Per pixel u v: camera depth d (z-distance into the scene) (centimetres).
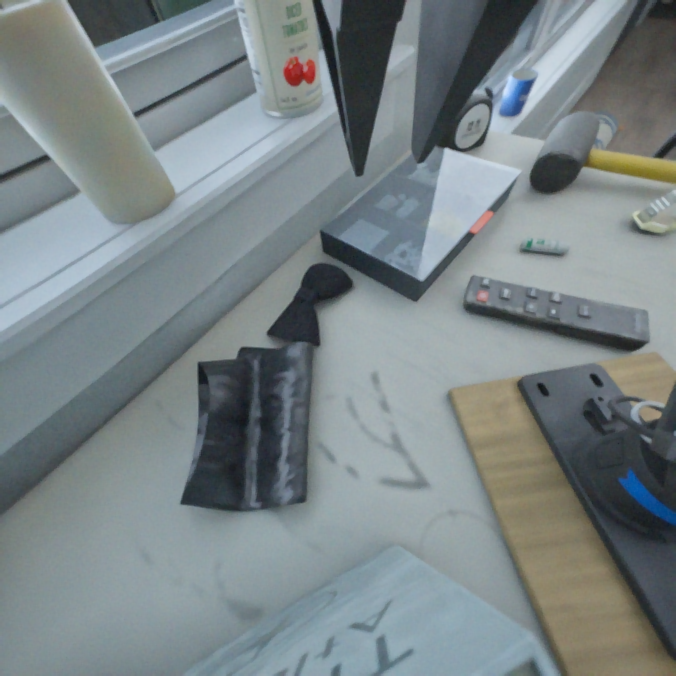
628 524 20.8
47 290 23.1
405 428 28.0
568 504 23.0
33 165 27.6
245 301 37.8
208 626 22.2
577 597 20.5
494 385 28.2
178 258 30.0
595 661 19.1
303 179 38.1
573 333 30.3
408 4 39.9
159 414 31.1
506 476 24.3
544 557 21.6
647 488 18.4
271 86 31.8
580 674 18.8
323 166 39.8
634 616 19.9
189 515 26.0
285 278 39.2
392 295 36.1
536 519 22.7
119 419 31.3
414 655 5.7
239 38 35.2
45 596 24.3
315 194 41.3
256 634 17.7
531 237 38.8
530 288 32.0
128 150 23.0
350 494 25.6
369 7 10.6
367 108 14.3
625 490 19.8
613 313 29.8
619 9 138.2
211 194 28.0
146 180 24.9
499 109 106.2
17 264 24.9
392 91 43.5
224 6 32.3
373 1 10.5
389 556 18.5
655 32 226.3
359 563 23.2
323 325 34.8
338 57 11.9
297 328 32.6
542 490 23.6
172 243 27.3
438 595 7.9
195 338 39.0
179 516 26.1
